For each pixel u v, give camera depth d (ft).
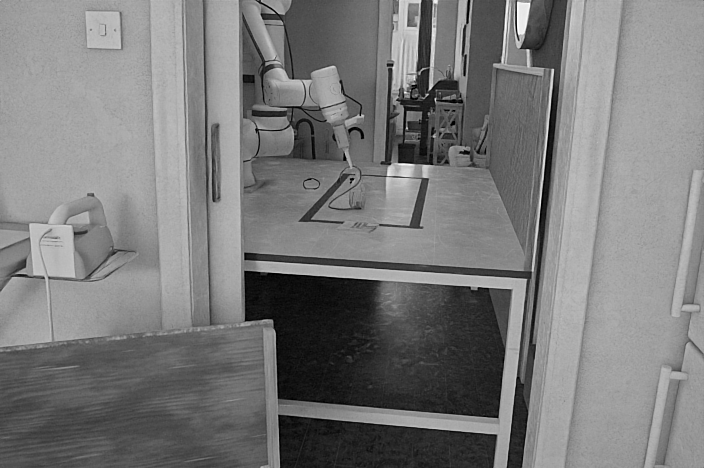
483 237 7.564
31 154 5.544
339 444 7.711
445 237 7.511
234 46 5.664
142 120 5.377
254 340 4.311
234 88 5.753
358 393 8.900
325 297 12.381
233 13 5.596
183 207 5.481
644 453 5.668
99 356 3.979
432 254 6.847
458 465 7.377
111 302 5.810
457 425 6.929
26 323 5.949
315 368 9.570
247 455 4.386
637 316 5.374
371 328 11.043
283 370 9.476
